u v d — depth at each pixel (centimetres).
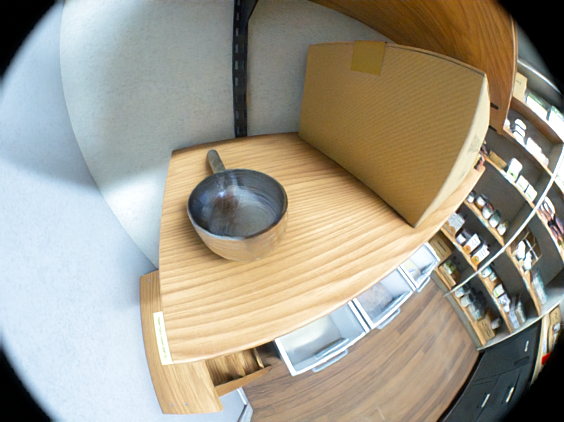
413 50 8.5
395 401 54.9
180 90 22.2
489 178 77.9
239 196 17.5
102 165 22.6
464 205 110.9
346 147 22.8
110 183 25.8
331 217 17.2
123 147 23.3
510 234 51.6
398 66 11.0
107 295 19.8
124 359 15.3
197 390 18.4
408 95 11.8
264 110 31.5
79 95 11.8
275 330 9.6
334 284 12.1
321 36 22.7
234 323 9.7
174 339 8.2
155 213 36.2
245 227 14.7
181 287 11.0
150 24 11.0
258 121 32.7
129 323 22.7
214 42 18.5
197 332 8.9
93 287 16.8
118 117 19.3
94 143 19.1
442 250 122.9
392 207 18.8
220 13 14.6
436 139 11.2
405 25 13.3
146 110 21.5
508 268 58.9
